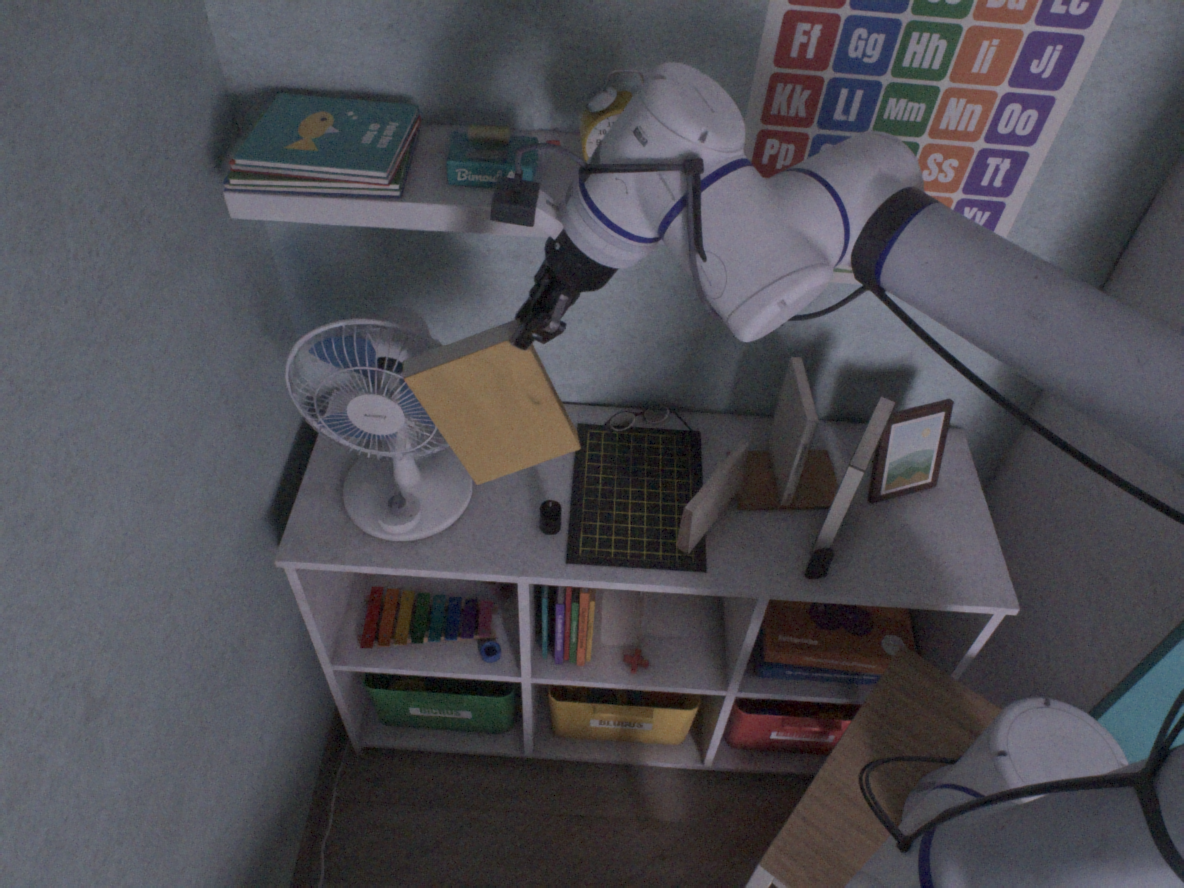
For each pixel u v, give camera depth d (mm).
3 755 828
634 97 754
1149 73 1133
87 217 907
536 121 1226
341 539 1400
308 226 1375
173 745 1177
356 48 1164
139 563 1057
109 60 929
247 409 1354
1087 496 1373
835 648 1600
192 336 1157
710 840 1864
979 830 874
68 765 935
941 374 1531
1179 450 648
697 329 1486
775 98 1183
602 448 1545
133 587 1047
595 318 1480
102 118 923
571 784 1933
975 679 1722
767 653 1601
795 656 1596
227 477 1296
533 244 1377
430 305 1478
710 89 764
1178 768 643
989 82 1152
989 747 1043
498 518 1438
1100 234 1310
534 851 1837
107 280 951
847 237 776
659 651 1694
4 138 776
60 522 894
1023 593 1555
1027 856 781
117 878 1052
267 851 1569
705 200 733
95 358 938
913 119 1194
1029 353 705
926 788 1263
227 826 1379
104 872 1022
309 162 1074
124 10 951
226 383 1272
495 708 1826
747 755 1920
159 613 1115
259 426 1406
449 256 1402
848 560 1407
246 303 1325
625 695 1999
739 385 1576
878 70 1148
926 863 904
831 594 1363
